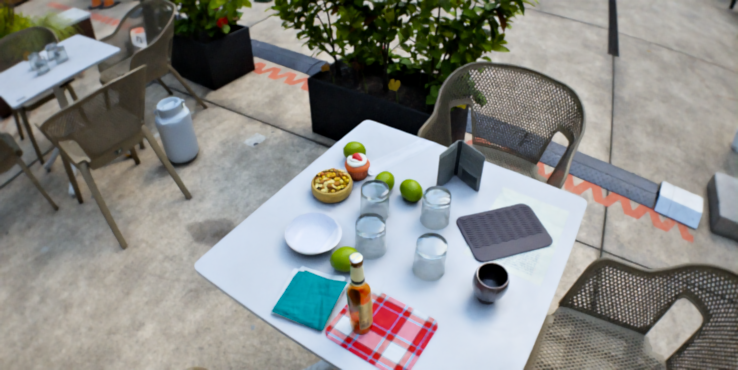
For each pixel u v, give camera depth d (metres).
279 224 1.155
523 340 0.886
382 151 1.407
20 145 2.749
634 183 2.358
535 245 1.090
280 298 0.958
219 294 1.836
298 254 1.076
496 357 0.857
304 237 1.110
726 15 5.831
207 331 1.687
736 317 0.903
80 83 3.514
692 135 2.866
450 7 1.866
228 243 1.098
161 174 2.478
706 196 2.333
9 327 1.582
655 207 2.234
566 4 5.189
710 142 2.802
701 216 2.198
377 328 0.913
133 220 2.173
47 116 3.071
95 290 1.803
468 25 2.114
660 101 3.252
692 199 2.204
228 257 1.062
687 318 1.687
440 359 0.858
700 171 2.527
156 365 1.545
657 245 2.042
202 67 3.199
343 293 0.988
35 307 1.689
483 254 1.070
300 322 0.914
